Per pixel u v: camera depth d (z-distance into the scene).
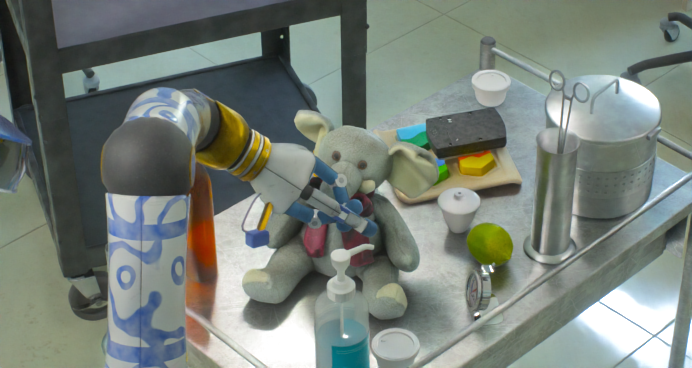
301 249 2.175
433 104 2.522
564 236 2.201
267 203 1.978
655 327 3.378
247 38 4.306
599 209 2.275
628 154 2.224
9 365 3.310
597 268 2.203
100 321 3.418
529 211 2.305
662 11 4.396
